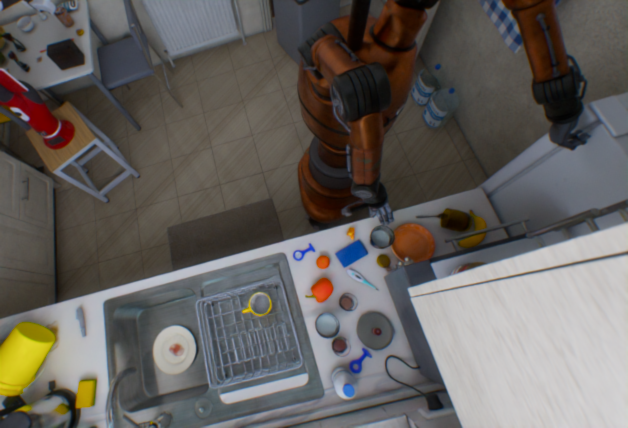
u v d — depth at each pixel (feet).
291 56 8.991
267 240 7.488
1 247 6.399
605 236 0.786
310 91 3.615
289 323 4.114
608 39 4.163
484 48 6.243
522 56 5.472
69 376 4.298
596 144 2.728
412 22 3.223
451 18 6.910
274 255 4.396
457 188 7.245
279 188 7.886
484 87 6.530
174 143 8.765
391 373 3.761
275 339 4.069
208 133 8.713
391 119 3.842
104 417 4.071
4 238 6.526
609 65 4.235
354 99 2.036
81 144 6.714
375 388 3.737
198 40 8.940
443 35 7.321
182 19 8.272
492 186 4.153
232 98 8.958
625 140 2.573
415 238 4.174
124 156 8.875
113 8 7.927
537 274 1.037
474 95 6.878
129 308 4.728
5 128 9.660
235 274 4.402
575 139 2.768
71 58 6.617
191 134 8.776
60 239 8.337
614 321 0.821
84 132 6.804
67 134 6.782
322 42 2.660
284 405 3.807
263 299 4.152
